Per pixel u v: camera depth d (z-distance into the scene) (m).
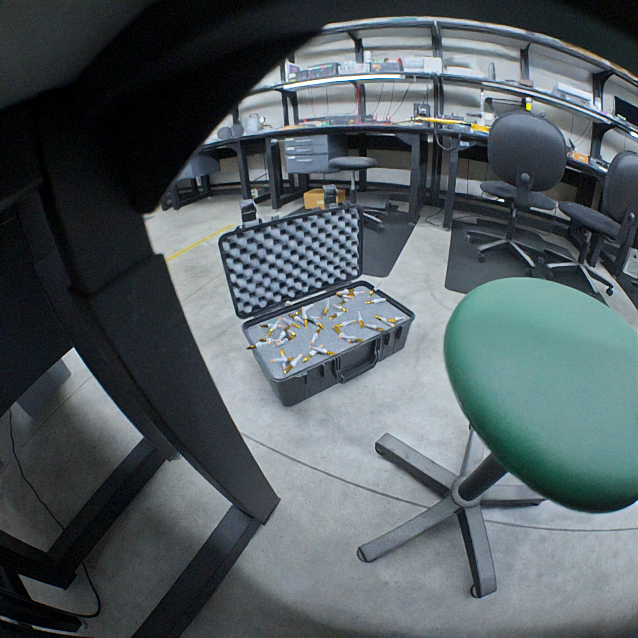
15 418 0.647
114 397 0.434
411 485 0.563
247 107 2.690
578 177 1.489
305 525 0.504
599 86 0.865
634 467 0.092
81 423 0.694
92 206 0.126
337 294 0.997
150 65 0.059
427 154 2.095
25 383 0.342
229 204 3.046
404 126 1.534
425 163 2.148
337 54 1.946
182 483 0.578
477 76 1.331
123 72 0.062
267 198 2.815
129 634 0.209
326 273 0.979
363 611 0.332
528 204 1.133
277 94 2.464
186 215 2.871
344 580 0.395
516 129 0.883
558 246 1.775
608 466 0.105
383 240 1.766
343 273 1.025
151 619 0.221
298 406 0.780
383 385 0.824
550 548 0.336
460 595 0.322
